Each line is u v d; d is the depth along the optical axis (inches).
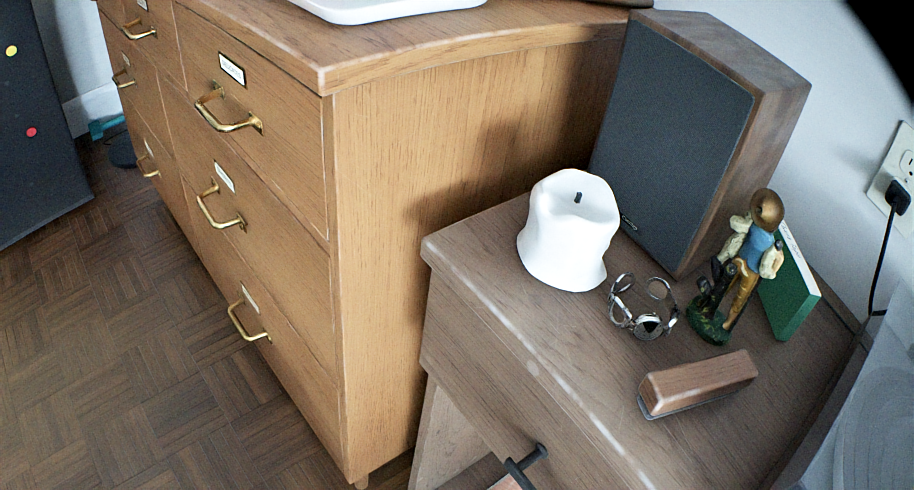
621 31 17.20
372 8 13.70
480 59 16.06
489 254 17.97
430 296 20.84
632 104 14.89
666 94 13.50
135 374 48.35
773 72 11.79
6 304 53.16
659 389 13.78
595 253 15.86
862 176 14.42
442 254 17.94
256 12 15.49
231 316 38.09
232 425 45.82
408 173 18.69
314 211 19.96
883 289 15.74
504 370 18.81
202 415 46.26
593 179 15.87
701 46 11.70
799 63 14.37
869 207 14.79
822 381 15.56
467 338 19.97
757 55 12.45
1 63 39.74
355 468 36.11
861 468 10.79
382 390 30.04
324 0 15.60
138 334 50.65
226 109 22.75
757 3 14.29
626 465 14.35
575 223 14.81
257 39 14.82
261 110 19.39
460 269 17.59
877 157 13.18
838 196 16.16
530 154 21.62
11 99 43.71
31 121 47.35
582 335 16.32
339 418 31.49
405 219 20.55
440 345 22.09
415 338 27.88
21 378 48.12
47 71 44.16
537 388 17.54
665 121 14.15
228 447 44.79
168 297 52.95
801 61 14.21
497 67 16.72
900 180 12.42
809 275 14.56
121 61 40.62
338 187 17.42
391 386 30.30
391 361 28.23
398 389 31.07
